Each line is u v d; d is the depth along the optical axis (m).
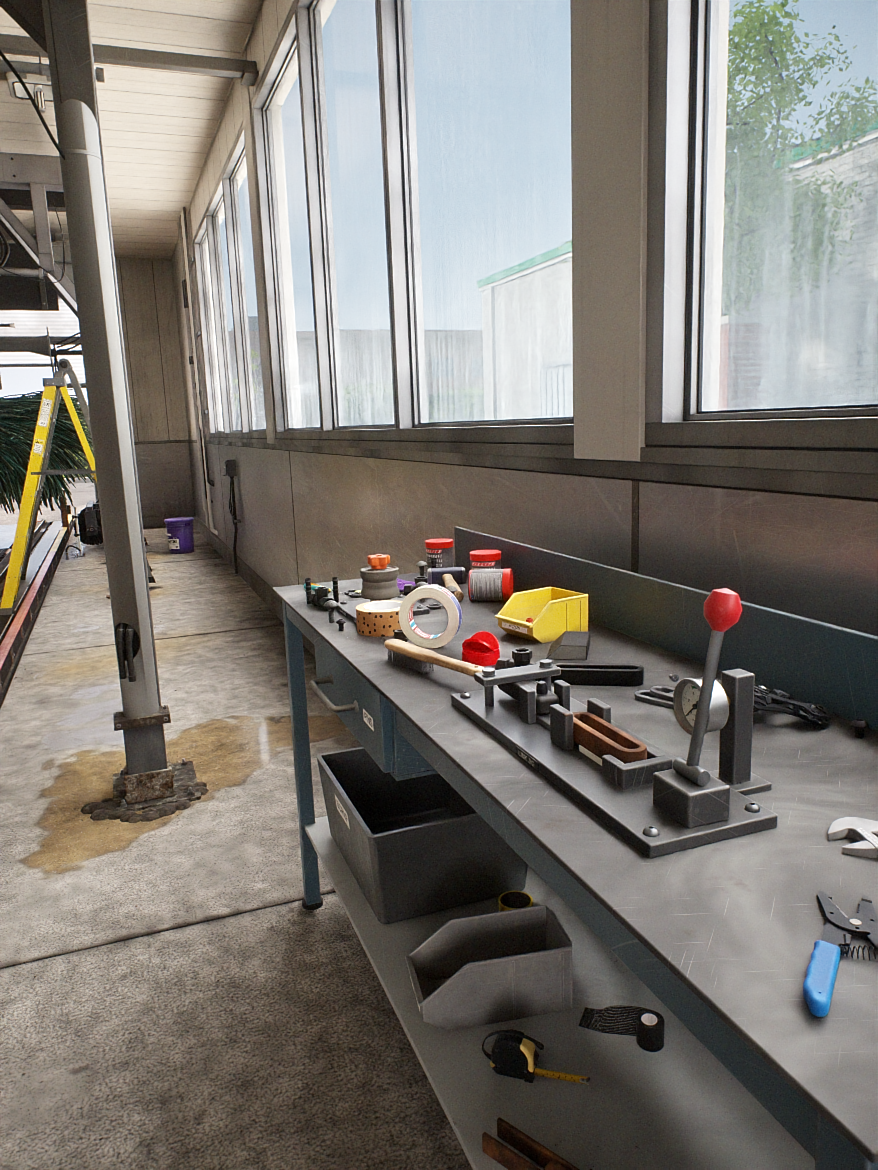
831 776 0.952
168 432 11.843
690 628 1.414
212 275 7.870
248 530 7.281
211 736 3.702
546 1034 1.482
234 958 2.139
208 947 2.188
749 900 0.716
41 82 5.368
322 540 4.634
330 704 1.496
